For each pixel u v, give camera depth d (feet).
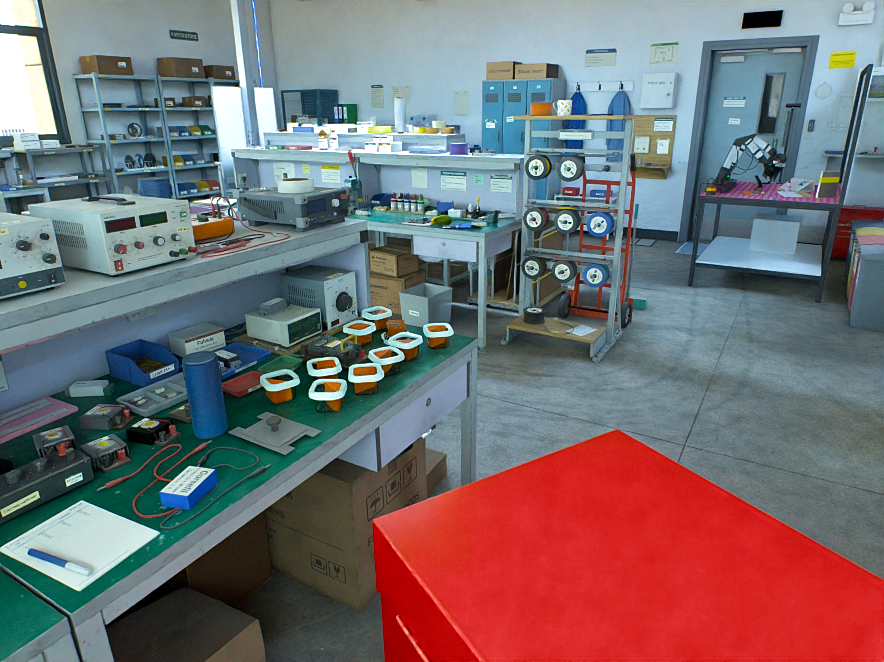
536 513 4.079
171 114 25.916
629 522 3.982
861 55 18.638
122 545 3.290
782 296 16.294
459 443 9.284
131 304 4.311
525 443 9.267
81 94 22.616
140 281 4.338
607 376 11.546
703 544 3.774
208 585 5.814
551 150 12.275
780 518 7.524
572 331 12.543
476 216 13.017
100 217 4.135
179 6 25.394
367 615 6.140
